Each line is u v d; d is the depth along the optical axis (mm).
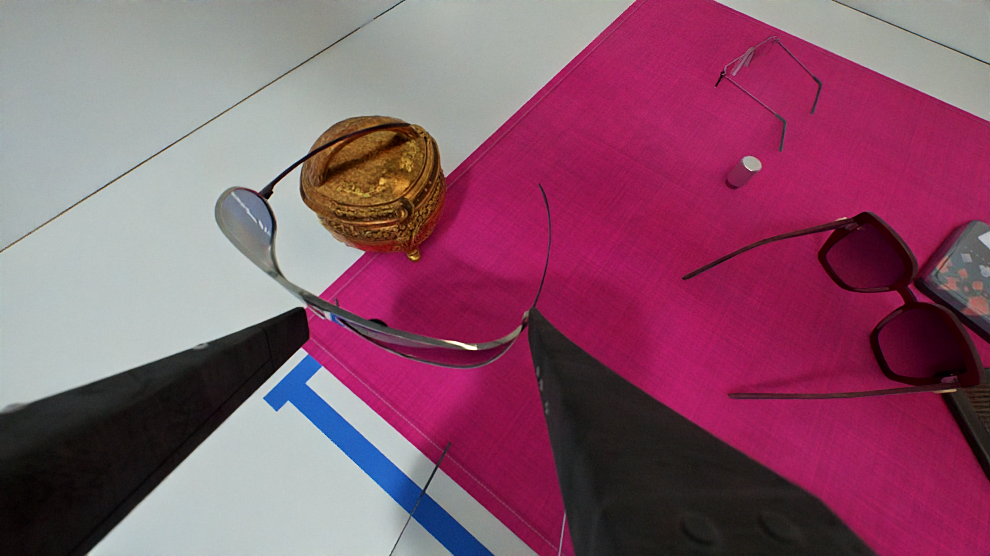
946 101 450
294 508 238
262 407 262
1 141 266
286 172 178
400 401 268
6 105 258
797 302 320
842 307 321
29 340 272
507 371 281
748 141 400
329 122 378
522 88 416
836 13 518
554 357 106
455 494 246
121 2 274
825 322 314
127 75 300
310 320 289
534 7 482
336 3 404
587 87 421
